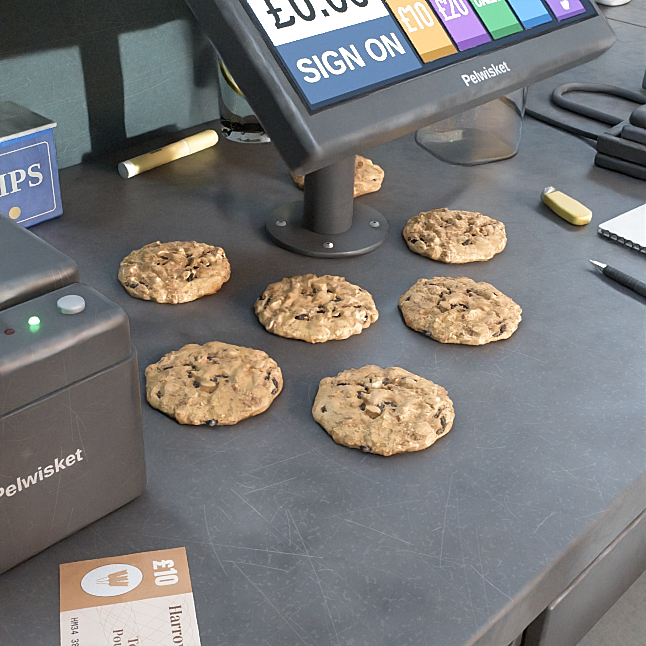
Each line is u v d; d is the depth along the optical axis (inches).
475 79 28.18
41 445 20.46
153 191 37.83
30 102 37.05
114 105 39.91
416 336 29.97
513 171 40.55
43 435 20.39
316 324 29.49
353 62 25.77
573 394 27.75
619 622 47.82
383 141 26.52
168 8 39.99
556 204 37.05
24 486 20.58
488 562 22.29
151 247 33.26
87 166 39.56
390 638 20.41
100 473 22.03
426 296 30.97
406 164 40.79
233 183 38.68
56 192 35.12
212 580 21.57
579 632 26.61
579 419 26.80
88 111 39.11
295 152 24.42
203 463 24.78
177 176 39.05
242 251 34.08
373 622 20.75
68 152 39.17
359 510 23.56
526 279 33.11
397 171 40.17
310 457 25.11
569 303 31.90
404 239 35.23
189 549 22.31
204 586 21.42
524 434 26.18
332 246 34.08
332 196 34.04
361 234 34.92
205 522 23.05
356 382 27.11
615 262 34.32
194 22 41.24
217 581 21.55
